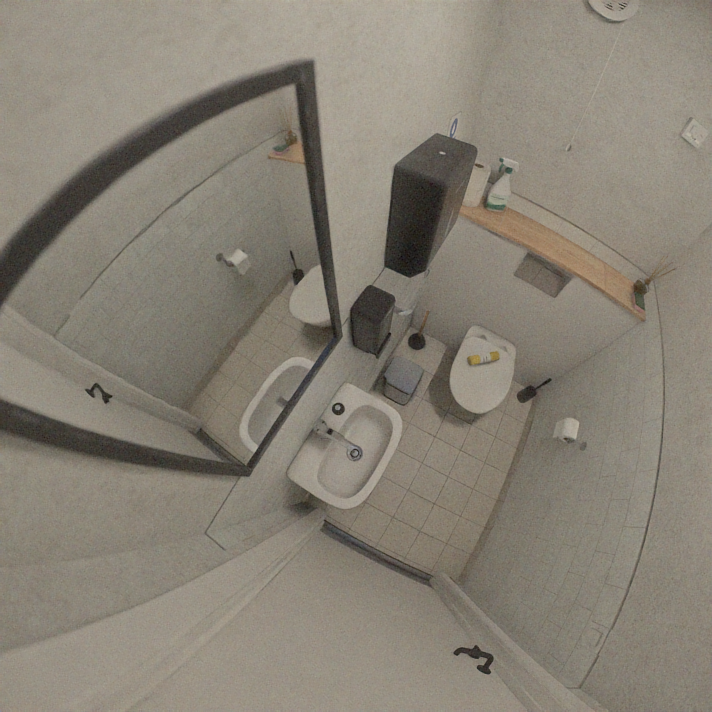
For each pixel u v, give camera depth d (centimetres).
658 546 43.2
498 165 103.7
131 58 7.9
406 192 56.7
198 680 18.2
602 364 121.2
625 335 108.5
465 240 126.1
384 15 22.0
